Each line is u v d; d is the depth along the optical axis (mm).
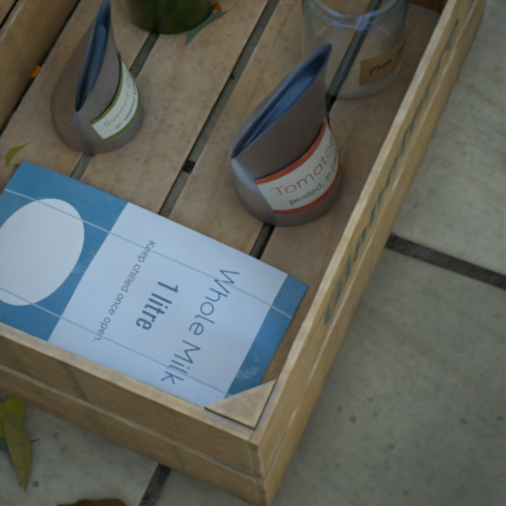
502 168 844
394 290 816
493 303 803
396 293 815
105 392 672
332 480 765
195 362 796
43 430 805
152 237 839
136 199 865
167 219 848
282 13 919
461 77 881
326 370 775
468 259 819
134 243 838
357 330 807
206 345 802
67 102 832
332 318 711
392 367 793
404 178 796
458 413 773
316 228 836
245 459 660
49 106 910
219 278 819
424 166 853
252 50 916
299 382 678
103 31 858
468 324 799
